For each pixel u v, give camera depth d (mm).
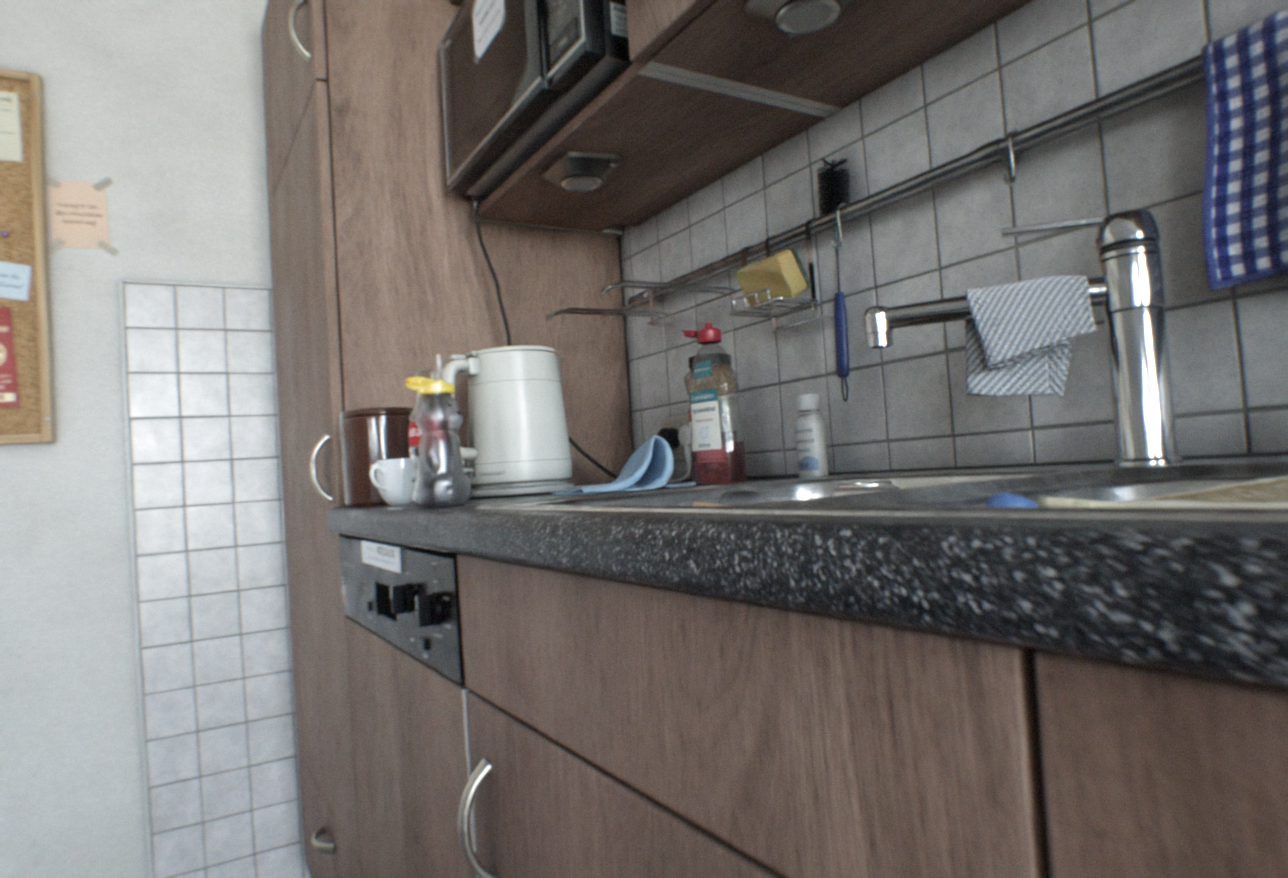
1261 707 210
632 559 452
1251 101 640
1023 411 877
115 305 1745
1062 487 587
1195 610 205
